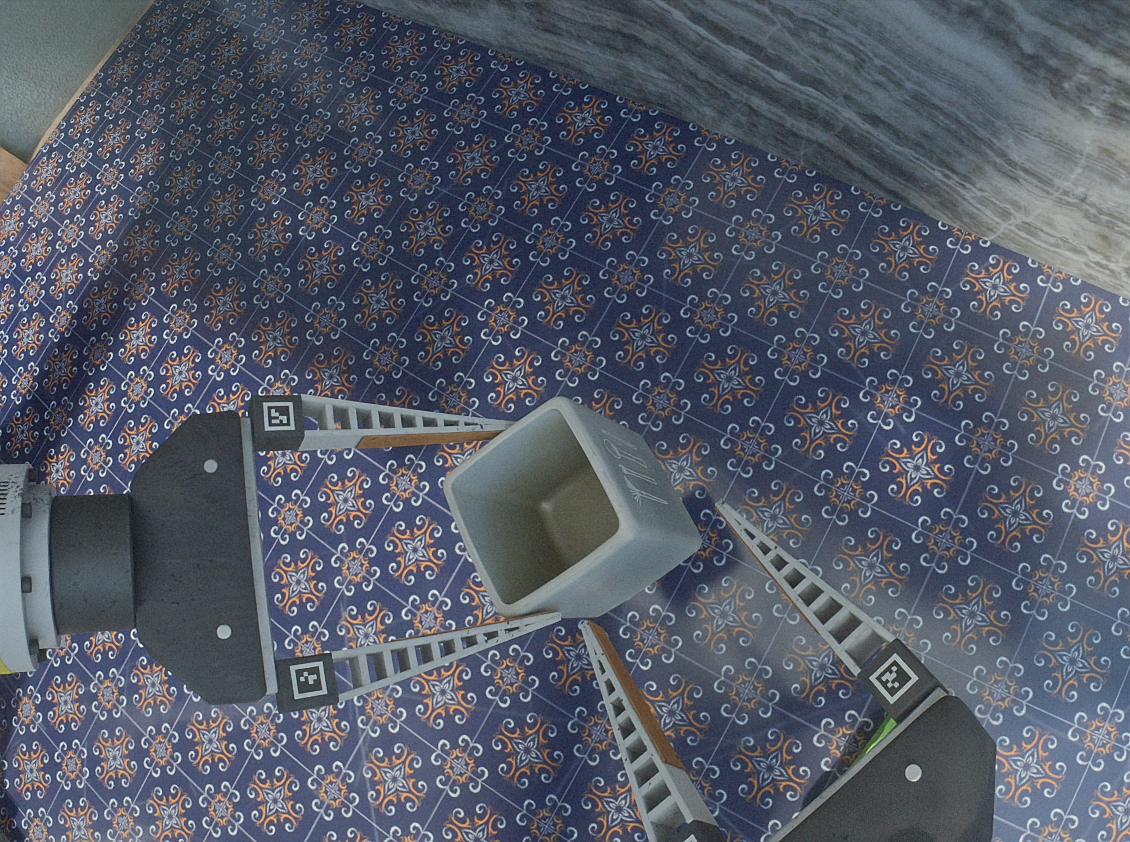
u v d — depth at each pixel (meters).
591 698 0.537
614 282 0.663
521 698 0.542
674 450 0.601
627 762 0.291
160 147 0.806
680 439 0.604
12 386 0.712
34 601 0.229
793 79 0.571
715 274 0.654
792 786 0.496
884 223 0.651
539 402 0.630
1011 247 0.623
